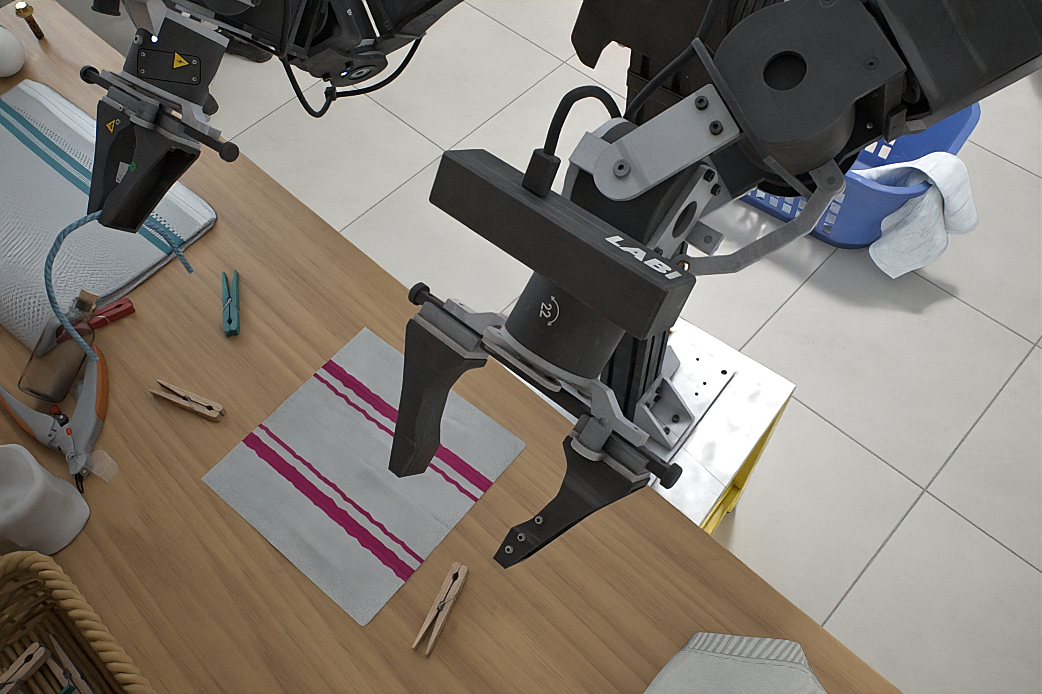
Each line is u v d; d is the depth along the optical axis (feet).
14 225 2.816
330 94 2.595
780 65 1.226
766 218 6.576
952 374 5.807
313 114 2.378
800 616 2.120
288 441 2.416
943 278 6.226
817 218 1.334
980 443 5.535
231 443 2.422
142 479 2.372
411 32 2.540
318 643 2.123
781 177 1.384
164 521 2.305
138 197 2.015
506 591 2.175
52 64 3.303
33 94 3.163
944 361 5.862
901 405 5.696
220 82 7.590
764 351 5.950
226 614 2.168
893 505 5.333
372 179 6.922
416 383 1.513
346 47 2.418
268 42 2.134
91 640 1.917
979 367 5.829
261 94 7.492
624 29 2.117
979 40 1.149
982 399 5.701
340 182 6.916
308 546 2.250
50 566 2.005
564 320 1.334
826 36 1.181
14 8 3.491
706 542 2.226
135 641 2.141
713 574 2.181
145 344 2.608
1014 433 5.564
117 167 2.020
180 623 2.160
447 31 7.859
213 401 2.496
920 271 6.266
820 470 5.471
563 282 1.166
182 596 2.196
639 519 2.264
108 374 2.556
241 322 2.640
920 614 4.981
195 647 2.128
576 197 1.342
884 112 1.261
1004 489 5.366
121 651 1.910
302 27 2.289
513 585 2.183
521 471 2.348
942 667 4.826
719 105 1.223
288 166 7.027
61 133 3.053
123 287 2.723
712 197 1.439
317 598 2.182
